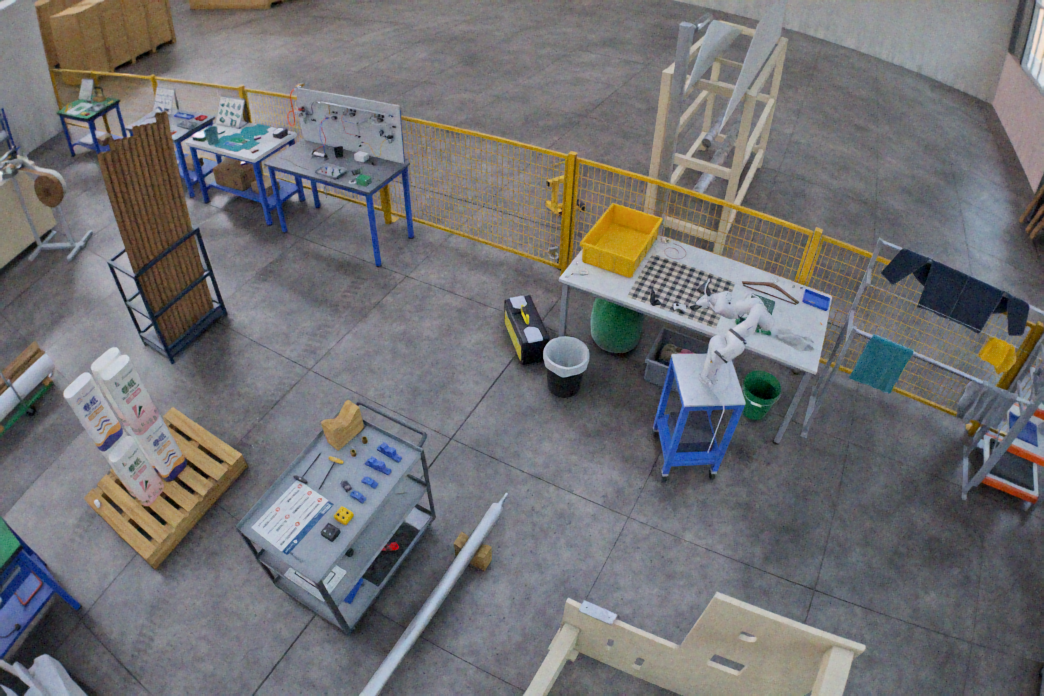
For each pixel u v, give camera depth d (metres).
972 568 3.435
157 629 3.153
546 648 3.265
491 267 5.664
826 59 10.970
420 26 11.125
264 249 5.863
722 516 3.878
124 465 3.340
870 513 3.837
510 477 4.099
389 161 5.455
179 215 4.339
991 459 3.598
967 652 2.993
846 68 10.701
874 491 3.964
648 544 3.746
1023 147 8.427
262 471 4.058
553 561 3.666
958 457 4.135
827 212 6.569
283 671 3.076
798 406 4.541
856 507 3.879
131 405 3.286
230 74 9.660
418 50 10.021
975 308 3.436
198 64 10.292
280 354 4.854
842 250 6.043
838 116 8.721
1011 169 8.201
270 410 4.444
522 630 3.344
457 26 11.075
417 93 8.576
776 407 4.535
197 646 3.115
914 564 3.520
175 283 4.598
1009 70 9.569
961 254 6.159
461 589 3.522
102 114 7.074
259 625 3.266
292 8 12.882
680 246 4.619
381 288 5.442
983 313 3.414
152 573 3.423
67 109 7.240
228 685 2.968
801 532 3.766
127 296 5.366
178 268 4.555
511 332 4.955
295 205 6.427
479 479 4.083
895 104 9.528
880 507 3.866
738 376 4.760
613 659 3.076
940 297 3.549
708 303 3.810
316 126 5.626
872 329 5.180
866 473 4.079
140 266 4.164
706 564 3.634
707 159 7.291
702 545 3.731
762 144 7.000
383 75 9.156
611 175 6.900
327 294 5.380
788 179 7.059
